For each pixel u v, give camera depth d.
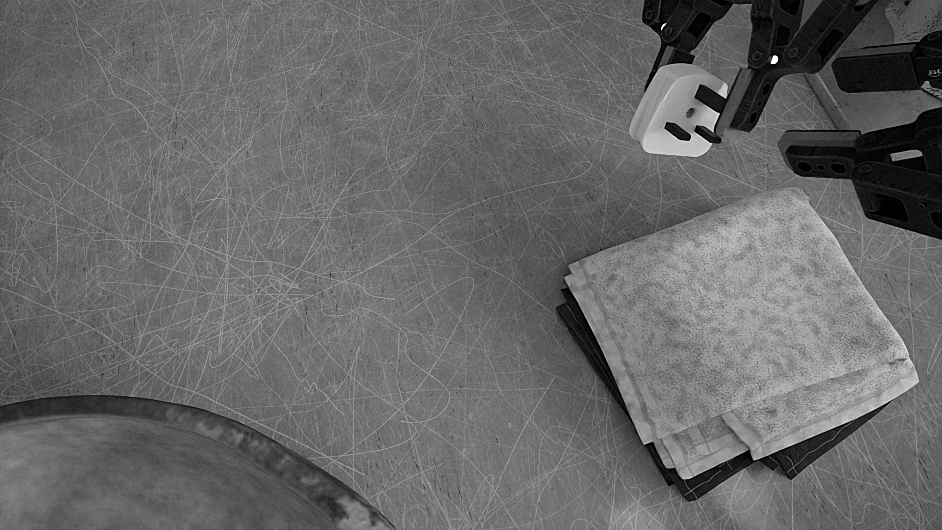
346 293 0.643
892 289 0.640
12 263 0.660
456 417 0.592
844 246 0.660
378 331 0.627
